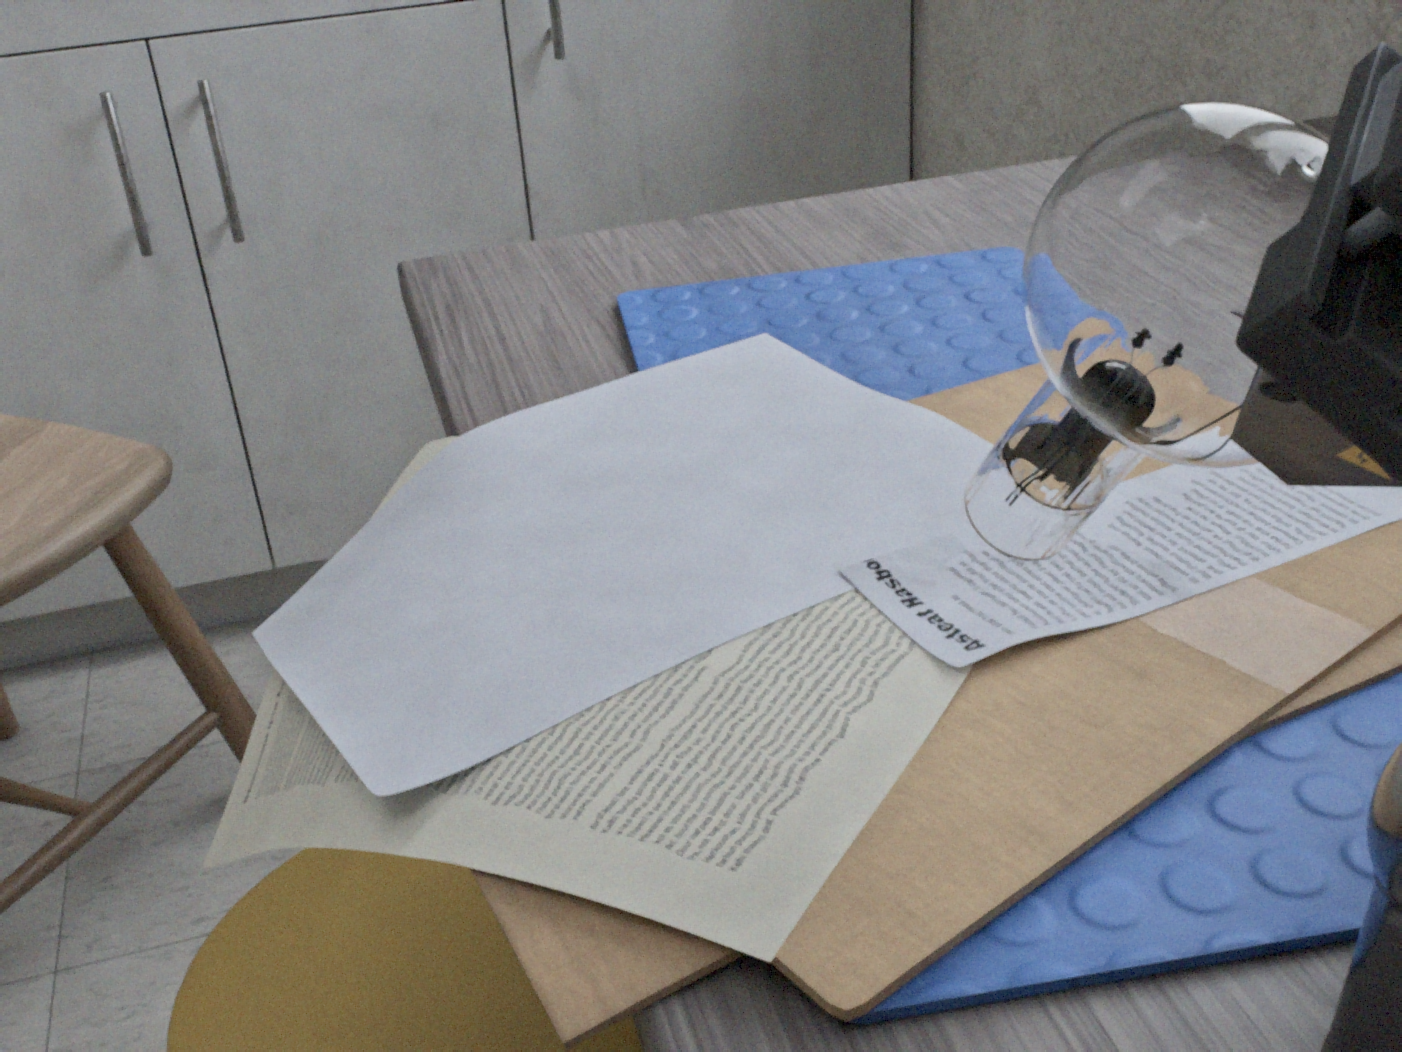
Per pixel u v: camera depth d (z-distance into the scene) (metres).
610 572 0.533
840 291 0.763
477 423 0.669
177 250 1.605
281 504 1.776
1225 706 0.445
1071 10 1.374
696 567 0.529
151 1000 1.367
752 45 1.675
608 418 0.654
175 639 1.435
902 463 0.586
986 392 0.636
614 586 0.525
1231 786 0.426
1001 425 0.609
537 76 1.625
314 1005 0.766
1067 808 0.412
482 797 0.446
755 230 0.863
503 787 0.446
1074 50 1.383
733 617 0.501
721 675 0.475
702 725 0.454
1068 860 0.399
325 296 1.674
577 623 0.508
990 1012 0.368
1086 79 1.372
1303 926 0.379
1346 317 0.253
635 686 0.475
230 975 0.785
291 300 1.665
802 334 0.719
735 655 0.483
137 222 1.538
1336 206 0.264
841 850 0.402
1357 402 0.256
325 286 1.668
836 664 0.474
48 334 1.609
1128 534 0.531
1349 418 0.259
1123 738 0.436
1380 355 0.249
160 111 1.536
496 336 0.753
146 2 1.485
